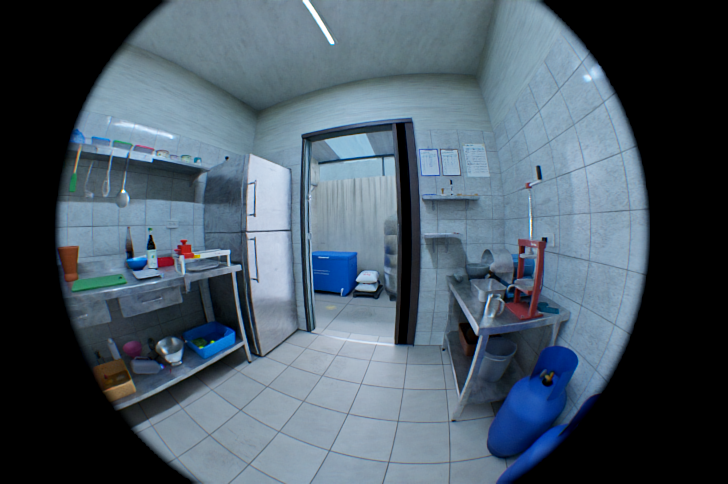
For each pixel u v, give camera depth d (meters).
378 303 2.709
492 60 0.876
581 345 0.301
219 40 0.794
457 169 1.440
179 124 1.095
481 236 1.404
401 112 1.568
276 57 1.215
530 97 0.637
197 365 0.780
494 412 0.586
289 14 0.752
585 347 0.270
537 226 0.841
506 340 0.811
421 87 1.494
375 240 3.494
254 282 1.345
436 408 0.782
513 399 0.390
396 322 1.602
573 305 0.441
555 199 0.641
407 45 1.123
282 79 1.556
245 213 1.290
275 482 0.274
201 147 1.393
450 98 1.418
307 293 1.889
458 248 1.467
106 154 0.408
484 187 1.383
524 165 0.928
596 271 0.324
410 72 1.494
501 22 0.481
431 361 1.288
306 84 1.701
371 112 1.651
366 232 3.539
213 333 1.212
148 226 0.944
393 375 1.182
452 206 1.476
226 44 0.871
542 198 0.769
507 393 0.563
